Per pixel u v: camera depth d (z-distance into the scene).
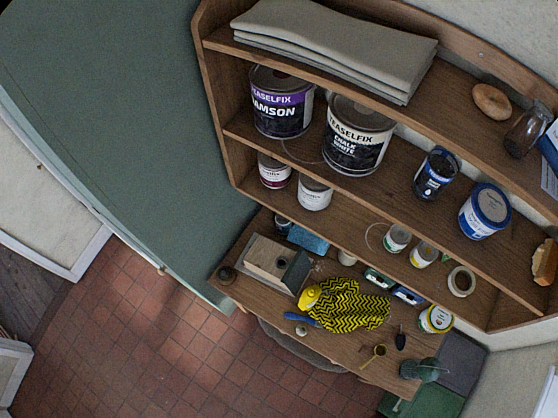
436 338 1.197
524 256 0.629
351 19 0.485
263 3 0.480
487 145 0.412
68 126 0.405
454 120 0.430
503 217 0.572
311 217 1.004
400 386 1.122
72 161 0.451
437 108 0.439
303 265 1.241
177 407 1.818
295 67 0.470
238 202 1.233
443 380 1.423
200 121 0.739
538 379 0.956
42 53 0.283
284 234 1.377
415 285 0.912
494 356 1.467
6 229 1.329
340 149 0.646
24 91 0.292
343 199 1.029
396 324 1.229
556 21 0.269
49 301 2.082
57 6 0.253
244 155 0.971
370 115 0.590
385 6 0.461
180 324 2.057
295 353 1.935
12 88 0.269
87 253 2.143
